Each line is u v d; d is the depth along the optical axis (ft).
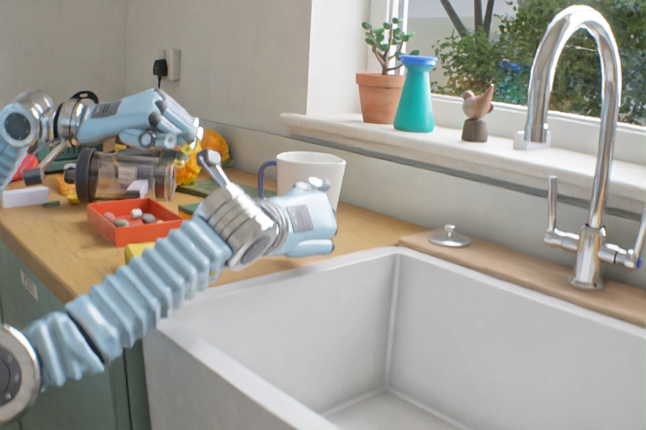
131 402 2.512
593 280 2.733
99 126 2.686
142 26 6.158
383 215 3.931
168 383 2.261
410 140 3.699
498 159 3.277
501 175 3.359
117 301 1.918
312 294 2.927
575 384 2.588
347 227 3.637
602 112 2.610
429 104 3.889
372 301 3.213
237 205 2.168
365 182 4.018
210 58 5.303
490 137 3.919
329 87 4.581
